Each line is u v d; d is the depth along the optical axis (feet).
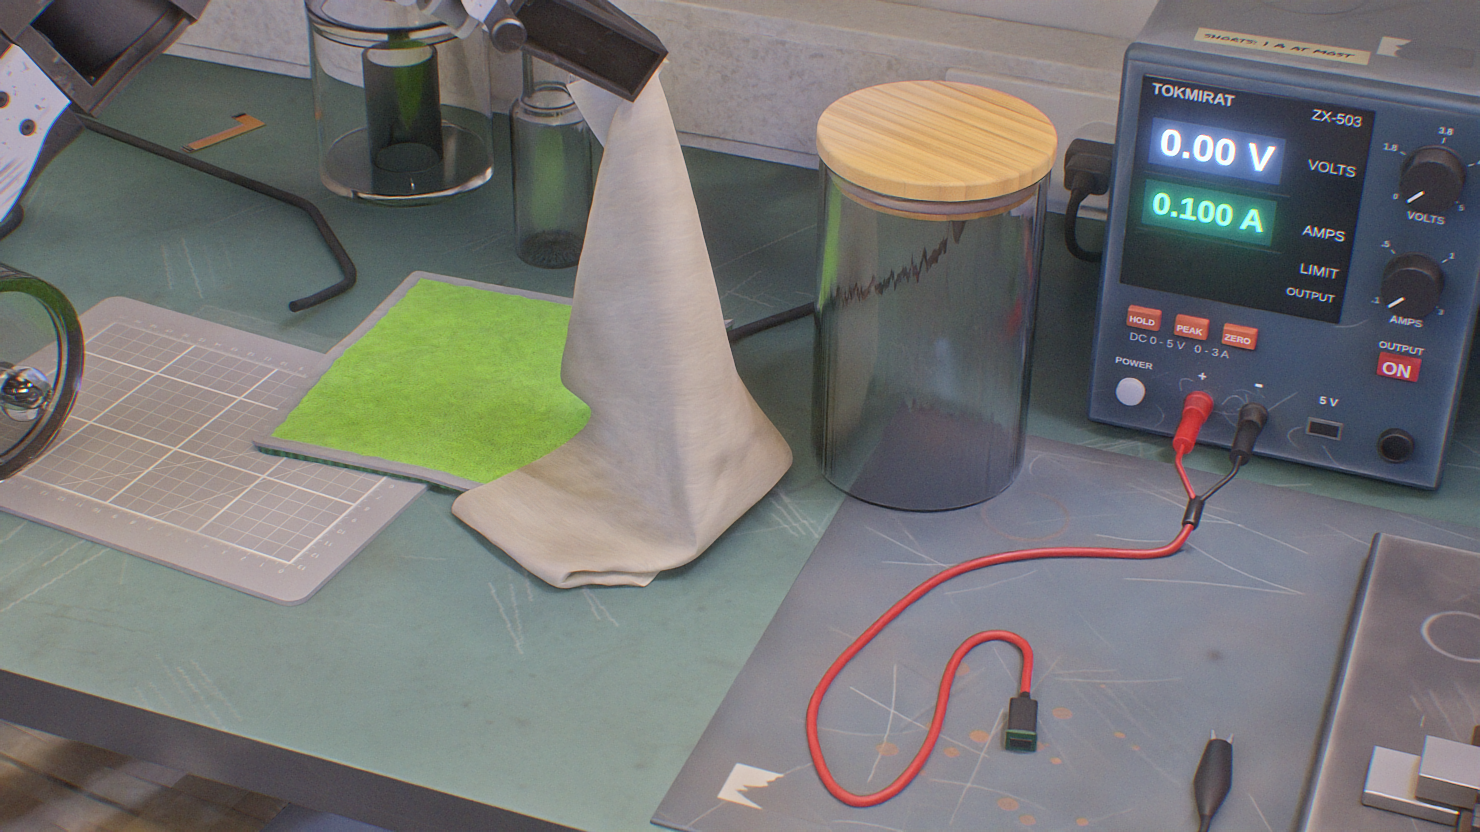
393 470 3.478
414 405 3.629
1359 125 3.222
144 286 3.989
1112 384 3.579
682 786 2.920
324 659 3.135
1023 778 2.941
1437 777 2.778
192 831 4.954
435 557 3.336
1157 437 3.629
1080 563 3.332
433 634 3.185
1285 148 3.279
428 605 3.240
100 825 4.964
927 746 2.971
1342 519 3.434
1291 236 3.344
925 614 3.226
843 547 3.358
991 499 3.466
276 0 4.625
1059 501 3.464
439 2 2.918
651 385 3.255
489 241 4.142
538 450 3.544
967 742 2.998
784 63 4.290
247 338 3.827
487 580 3.291
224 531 3.366
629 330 3.260
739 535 3.392
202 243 4.122
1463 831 2.751
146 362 3.759
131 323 3.864
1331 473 3.550
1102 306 3.518
